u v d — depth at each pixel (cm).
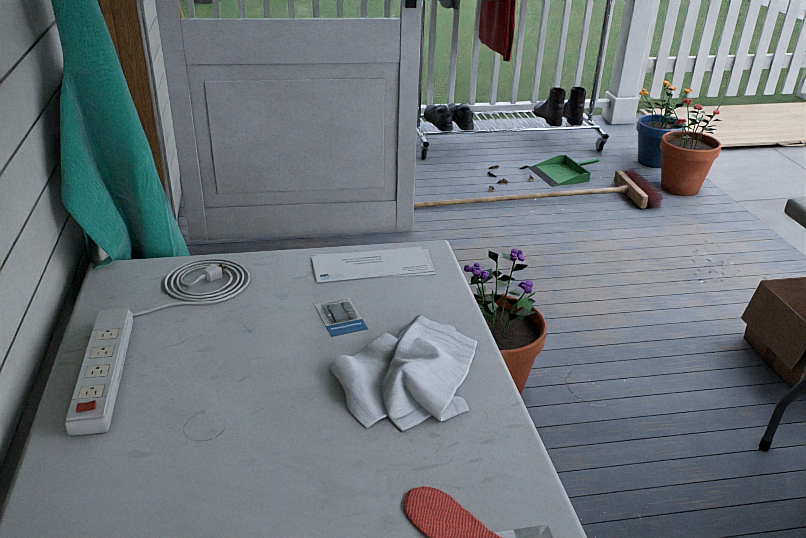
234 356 128.5
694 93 474.7
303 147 296.5
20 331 124.0
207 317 138.2
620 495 201.1
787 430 224.8
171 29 266.2
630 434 221.2
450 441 112.4
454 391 120.3
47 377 136.2
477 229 328.9
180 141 287.6
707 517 195.8
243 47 273.0
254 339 132.8
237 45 272.4
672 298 285.3
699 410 231.3
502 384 124.1
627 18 421.2
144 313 138.4
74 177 144.2
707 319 273.8
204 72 276.3
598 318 272.4
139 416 115.3
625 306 279.6
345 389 119.5
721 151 414.9
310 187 305.8
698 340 262.5
